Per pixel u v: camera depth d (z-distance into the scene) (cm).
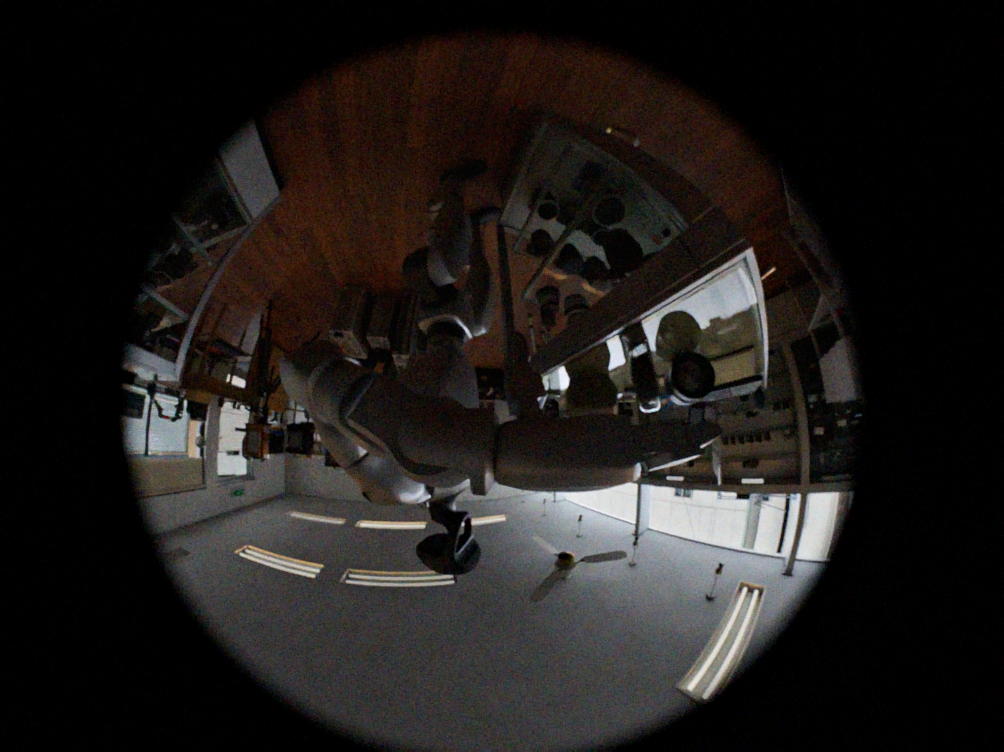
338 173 33.9
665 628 48.9
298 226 48.3
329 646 40.1
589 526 250.2
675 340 16.2
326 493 319.7
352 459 18.4
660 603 72.9
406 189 51.3
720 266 5.9
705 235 6.1
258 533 116.4
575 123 12.3
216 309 61.2
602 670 37.9
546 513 329.5
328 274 86.7
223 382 74.3
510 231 59.5
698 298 9.3
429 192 54.9
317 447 331.3
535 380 13.8
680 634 37.9
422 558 30.1
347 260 81.5
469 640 75.6
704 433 8.2
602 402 25.8
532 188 41.9
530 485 9.7
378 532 231.2
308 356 14.3
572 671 43.1
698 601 54.5
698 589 65.2
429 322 39.7
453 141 34.1
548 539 230.6
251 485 182.5
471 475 9.7
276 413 155.5
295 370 11.3
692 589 68.9
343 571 125.3
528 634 79.9
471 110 22.8
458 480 11.7
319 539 167.3
